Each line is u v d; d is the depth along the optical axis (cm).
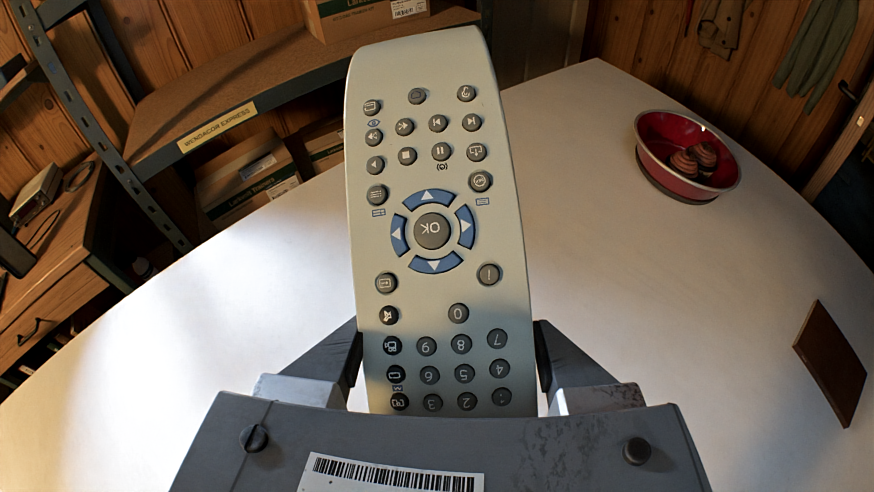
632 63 152.9
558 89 67.3
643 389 32.4
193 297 42.8
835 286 34.9
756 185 49.2
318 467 5.5
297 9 82.4
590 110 62.4
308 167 97.7
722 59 107.5
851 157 176.3
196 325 40.1
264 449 5.7
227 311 41.3
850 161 172.5
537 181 51.2
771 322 34.1
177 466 29.0
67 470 25.6
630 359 34.6
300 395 8.4
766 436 25.9
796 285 36.5
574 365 9.4
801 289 36.0
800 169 95.3
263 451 5.6
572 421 6.3
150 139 54.0
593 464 5.4
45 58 26.1
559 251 43.7
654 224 45.3
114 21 52.1
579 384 8.7
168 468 28.7
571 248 43.8
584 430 6.0
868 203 141.7
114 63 57.1
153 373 35.9
